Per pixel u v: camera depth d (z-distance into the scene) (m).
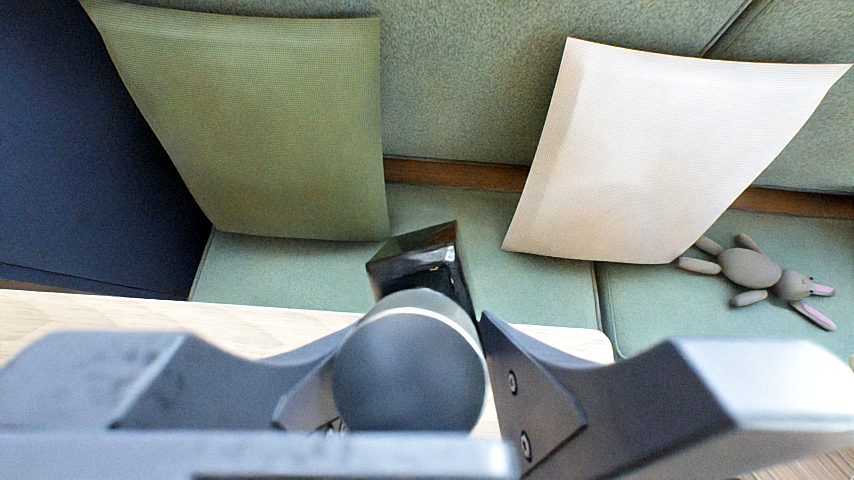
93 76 0.462
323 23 0.365
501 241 0.640
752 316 0.614
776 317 0.614
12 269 0.389
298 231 0.548
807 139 0.524
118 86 0.500
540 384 0.073
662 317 0.602
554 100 0.420
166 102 0.393
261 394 0.050
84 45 0.448
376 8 0.381
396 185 0.687
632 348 0.589
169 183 0.610
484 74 0.464
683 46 0.403
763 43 0.394
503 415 0.108
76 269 0.459
